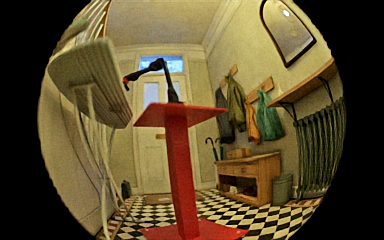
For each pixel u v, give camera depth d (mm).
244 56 1808
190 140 2644
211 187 2479
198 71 3039
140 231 805
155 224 992
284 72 1173
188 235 710
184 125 912
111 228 722
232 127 2017
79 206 501
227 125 2186
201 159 2596
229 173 1742
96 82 526
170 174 867
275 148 1365
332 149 537
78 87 479
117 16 1878
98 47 342
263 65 1470
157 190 2300
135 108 2566
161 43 2932
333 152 553
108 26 2041
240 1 1532
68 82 438
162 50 3007
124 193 1877
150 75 2793
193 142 2630
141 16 2074
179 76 2919
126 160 2321
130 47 2823
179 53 3051
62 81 420
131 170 2296
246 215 992
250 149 1686
